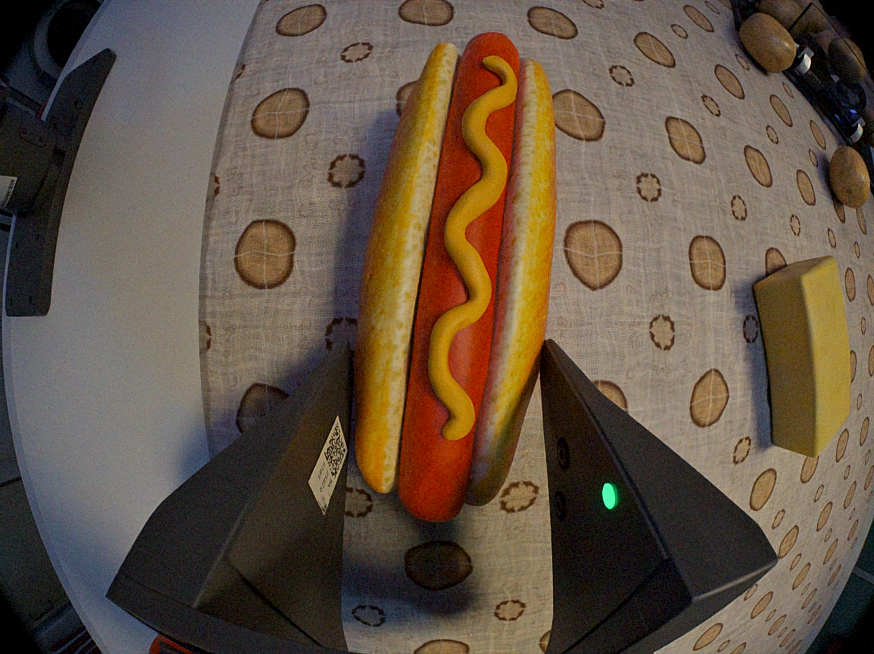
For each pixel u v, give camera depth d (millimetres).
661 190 132
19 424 117
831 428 101
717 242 133
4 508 335
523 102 86
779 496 138
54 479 119
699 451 134
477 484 86
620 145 131
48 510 118
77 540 120
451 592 129
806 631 150
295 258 126
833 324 100
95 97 116
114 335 123
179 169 124
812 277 99
